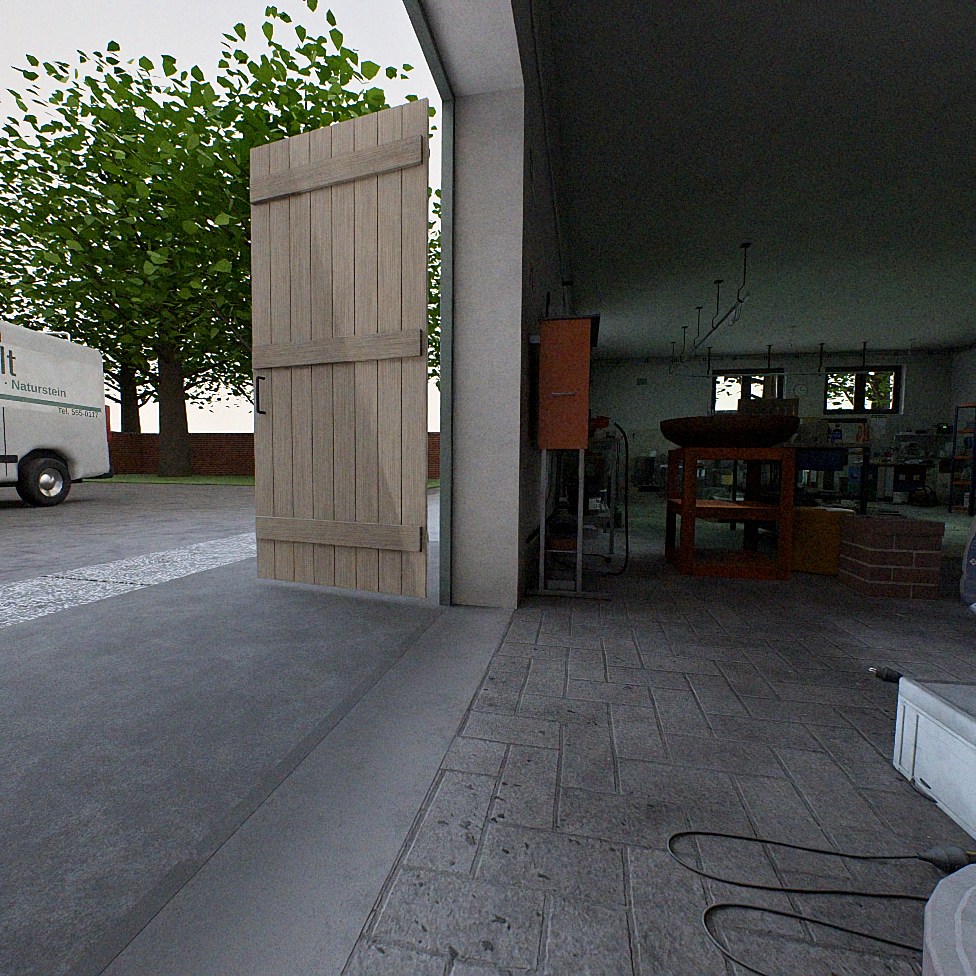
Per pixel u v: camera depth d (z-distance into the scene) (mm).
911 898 697
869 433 10215
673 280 6362
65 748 1049
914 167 3859
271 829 823
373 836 811
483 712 1225
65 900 684
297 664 1509
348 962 604
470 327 2073
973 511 6967
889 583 2297
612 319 8134
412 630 1828
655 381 11079
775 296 6909
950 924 405
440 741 1093
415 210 2060
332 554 2314
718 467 10597
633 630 1841
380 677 1415
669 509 3225
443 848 789
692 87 3082
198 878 722
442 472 2102
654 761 1027
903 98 3130
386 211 2110
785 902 692
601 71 2967
